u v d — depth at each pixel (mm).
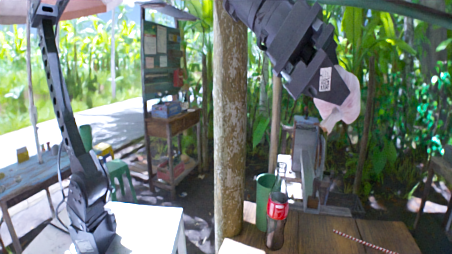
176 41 2545
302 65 157
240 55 377
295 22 165
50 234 383
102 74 11409
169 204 2145
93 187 342
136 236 451
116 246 409
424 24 2315
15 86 5874
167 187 2231
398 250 320
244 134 419
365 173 2419
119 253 391
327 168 2717
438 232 1155
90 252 357
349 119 176
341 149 3146
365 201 1973
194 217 1959
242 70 387
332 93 162
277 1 186
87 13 1823
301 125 1168
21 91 5815
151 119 2116
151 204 2119
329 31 157
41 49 312
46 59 327
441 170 1049
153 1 1779
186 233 1739
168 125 2038
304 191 711
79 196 316
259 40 222
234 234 456
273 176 494
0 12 1027
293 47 161
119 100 9774
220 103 397
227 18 359
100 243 371
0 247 986
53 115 6155
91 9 1835
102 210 400
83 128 1356
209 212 2041
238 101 393
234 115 396
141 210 551
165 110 2061
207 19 3240
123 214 524
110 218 414
